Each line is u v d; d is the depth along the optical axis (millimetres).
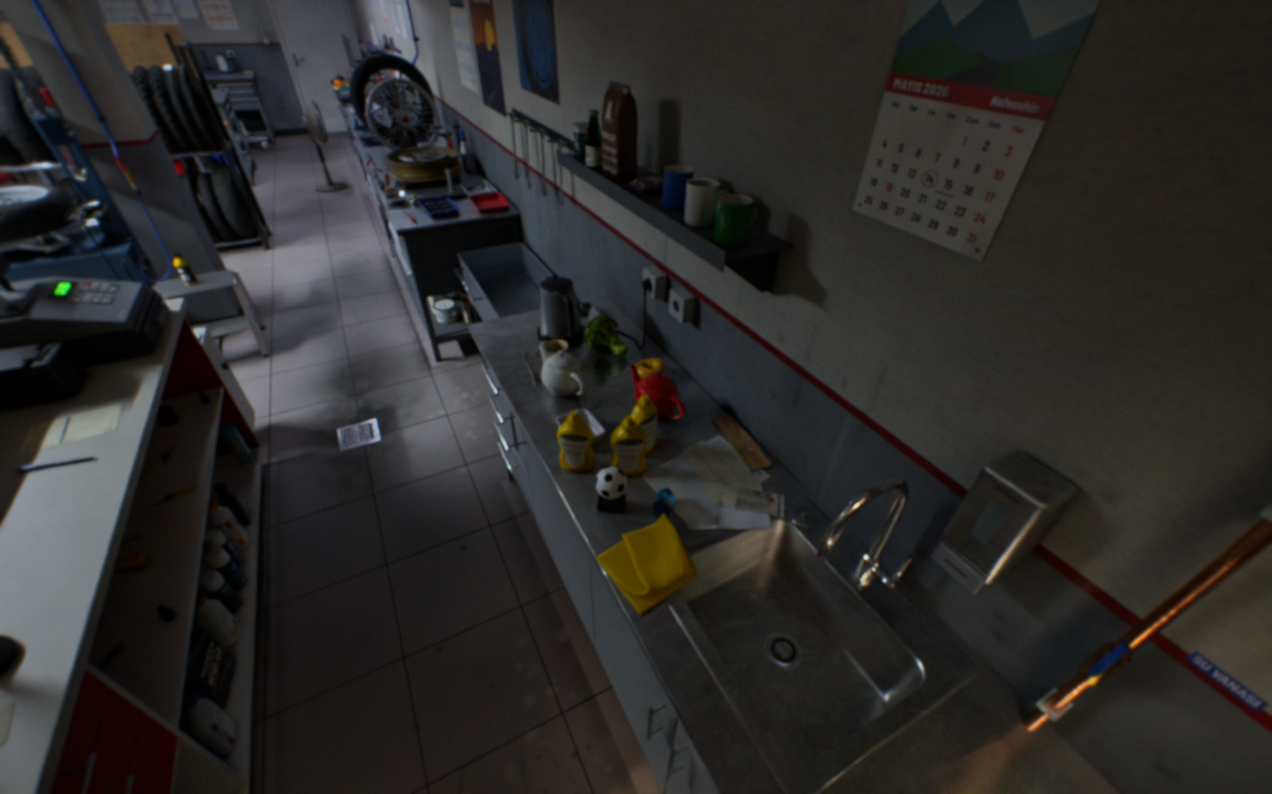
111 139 2887
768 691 1172
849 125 997
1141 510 753
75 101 2775
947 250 897
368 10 6552
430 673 1894
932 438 1029
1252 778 726
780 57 1096
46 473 1383
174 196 3175
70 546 1209
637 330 2064
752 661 1223
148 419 1567
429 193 3352
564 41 1966
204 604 1744
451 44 3439
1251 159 571
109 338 1745
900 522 1163
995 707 995
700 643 1077
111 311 1777
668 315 1847
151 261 3297
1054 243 756
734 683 1017
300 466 2686
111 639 1475
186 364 2284
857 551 1262
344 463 2709
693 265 1614
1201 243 623
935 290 937
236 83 7320
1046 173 740
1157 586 762
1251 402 624
